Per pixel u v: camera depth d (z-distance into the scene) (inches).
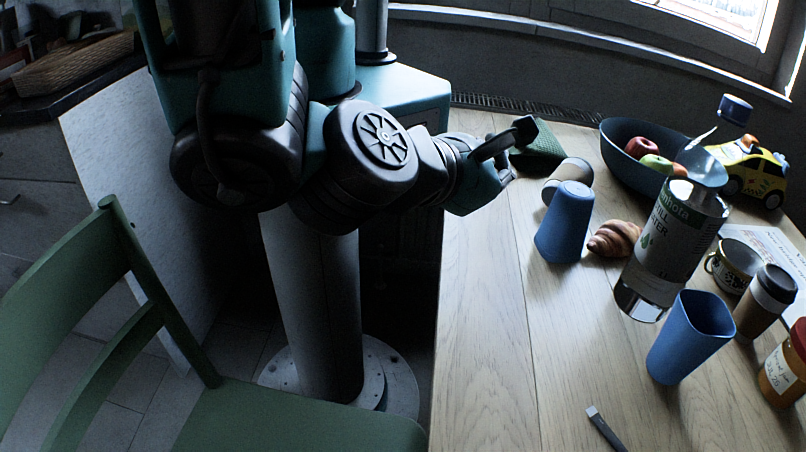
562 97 41.43
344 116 9.14
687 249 14.40
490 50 39.11
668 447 12.57
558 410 14.02
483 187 13.71
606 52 37.40
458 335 16.65
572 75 39.65
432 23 37.88
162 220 37.45
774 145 39.96
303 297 26.85
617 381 15.03
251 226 57.88
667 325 14.16
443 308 17.77
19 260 33.54
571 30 35.77
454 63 40.46
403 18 36.61
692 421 13.37
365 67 24.01
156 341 38.79
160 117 34.43
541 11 38.96
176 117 6.69
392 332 52.23
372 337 49.14
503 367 15.50
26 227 29.62
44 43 29.23
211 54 6.20
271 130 7.34
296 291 26.56
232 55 6.27
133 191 32.15
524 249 21.32
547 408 14.09
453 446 12.83
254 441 22.69
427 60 40.53
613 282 19.71
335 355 31.91
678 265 14.96
